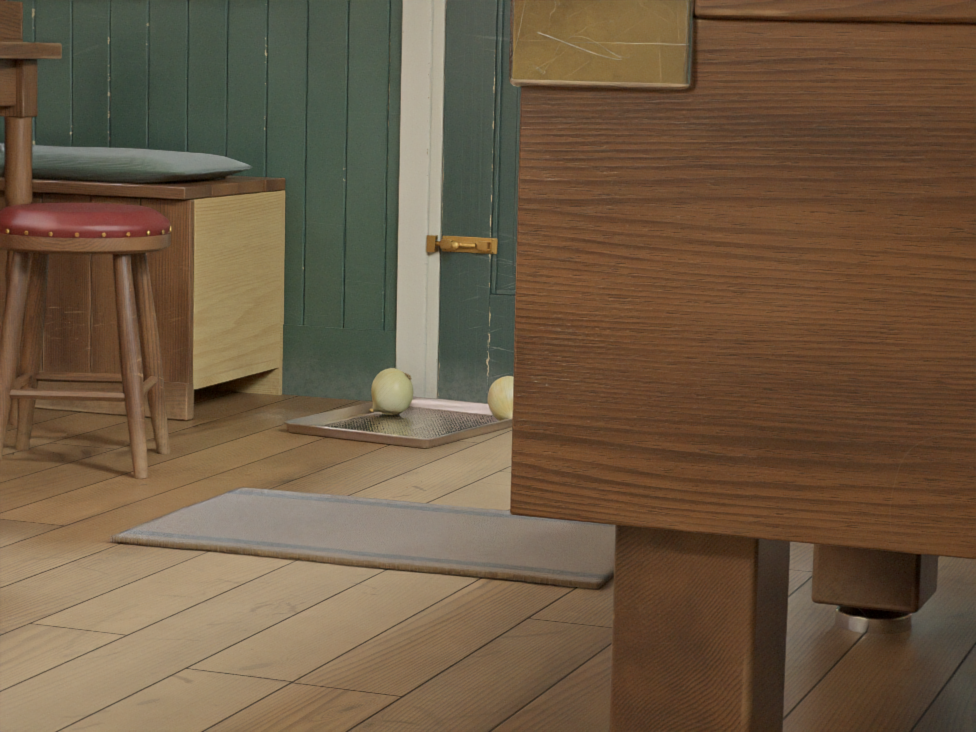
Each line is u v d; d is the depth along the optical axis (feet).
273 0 16.360
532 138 7.172
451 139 16.019
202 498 12.732
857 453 6.927
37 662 9.279
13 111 14.725
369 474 13.576
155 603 10.307
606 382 7.175
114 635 9.731
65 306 15.590
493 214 15.987
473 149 15.971
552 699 8.923
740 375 7.025
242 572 10.958
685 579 7.295
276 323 16.483
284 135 16.445
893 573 9.945
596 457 7.213
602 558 11.291
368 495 12.933
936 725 8.700
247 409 15.911
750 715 7.283
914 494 6.881
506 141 15.930
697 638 7.302
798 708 8.882
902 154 6.784
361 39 16.163
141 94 16.801
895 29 6.751
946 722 8.743
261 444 14.517
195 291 15.322
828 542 6.987
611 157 7.090
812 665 9.520
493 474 13.673
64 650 9.472
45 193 15.550
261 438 14.740
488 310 16.062
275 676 9.155
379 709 8.731
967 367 6.786
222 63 16.552
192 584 10.689
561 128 7.136
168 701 8.770
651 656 7.362
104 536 11.687
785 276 6.944
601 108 7.084
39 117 17.117
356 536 11.737
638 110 7.045
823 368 6.934
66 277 15.563
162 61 16.714
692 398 7.085
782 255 6.940
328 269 16.441
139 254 13.786
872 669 9.481
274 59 16.407
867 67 6.791
